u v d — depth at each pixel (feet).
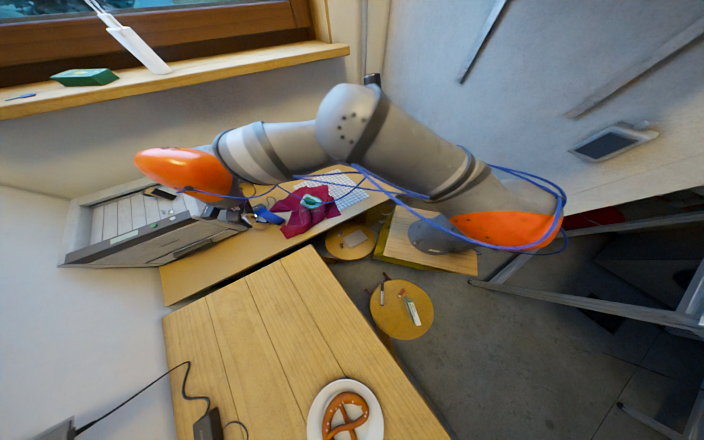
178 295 1.688
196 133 1.697
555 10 0.951
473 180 0.769
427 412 1.212
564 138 1.256
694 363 2.972
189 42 1.303
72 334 1.123
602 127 1.090
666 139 0.947
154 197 1.678
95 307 1.293
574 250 4.174
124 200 1.663
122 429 1.033
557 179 1.451
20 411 0.840
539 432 2.571
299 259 1.874
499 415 2.675
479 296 3.639
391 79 2.085
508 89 1.318
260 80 1.580
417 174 0.725
